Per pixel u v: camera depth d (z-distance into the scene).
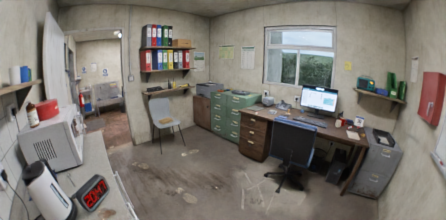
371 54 1.253
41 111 0.412
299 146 1.252
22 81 0.296
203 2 2.121
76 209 0.301
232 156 2.267
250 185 1.659
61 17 1.019
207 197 1.478
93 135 0.886
